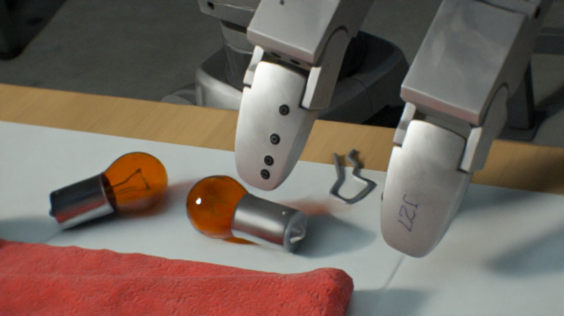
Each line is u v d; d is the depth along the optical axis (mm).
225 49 705
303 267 365
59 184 440
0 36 2543
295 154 353
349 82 681
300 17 341
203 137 447
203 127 453
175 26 2540
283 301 333
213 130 450
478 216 367
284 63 674
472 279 343
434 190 325
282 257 372
